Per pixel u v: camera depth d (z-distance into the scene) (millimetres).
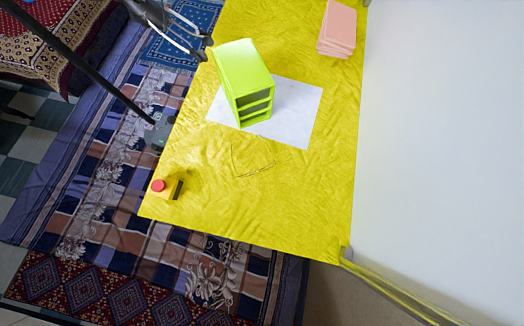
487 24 272
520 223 192
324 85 668
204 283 1122
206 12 1788
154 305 1083
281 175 565
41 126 1401
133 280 1118
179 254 1163
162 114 1273
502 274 197
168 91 1516
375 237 411
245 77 454
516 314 181
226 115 621
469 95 275
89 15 1350
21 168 1303
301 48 716
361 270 393
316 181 562
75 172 1300
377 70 578
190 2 1830
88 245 1165
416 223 315
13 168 1302
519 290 182
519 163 203
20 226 1190
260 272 1146
